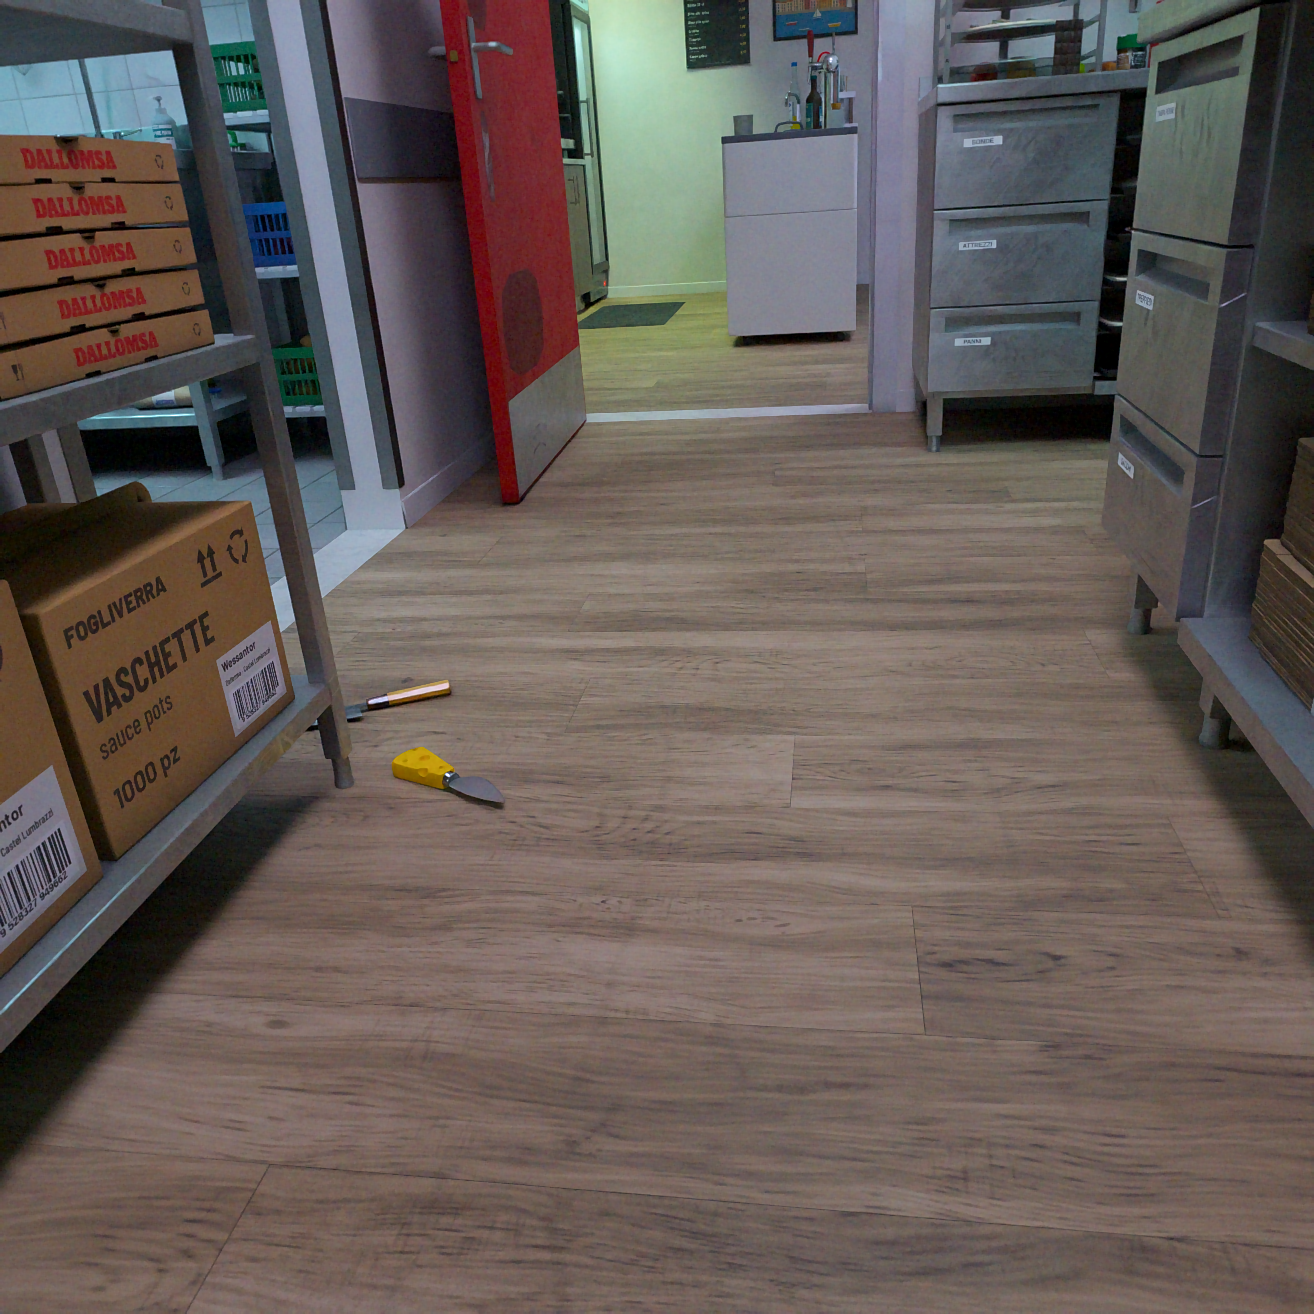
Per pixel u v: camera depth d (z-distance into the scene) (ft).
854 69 22.803
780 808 4.438
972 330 9.169
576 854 4.227
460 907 3.960
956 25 9.992
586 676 5.764
